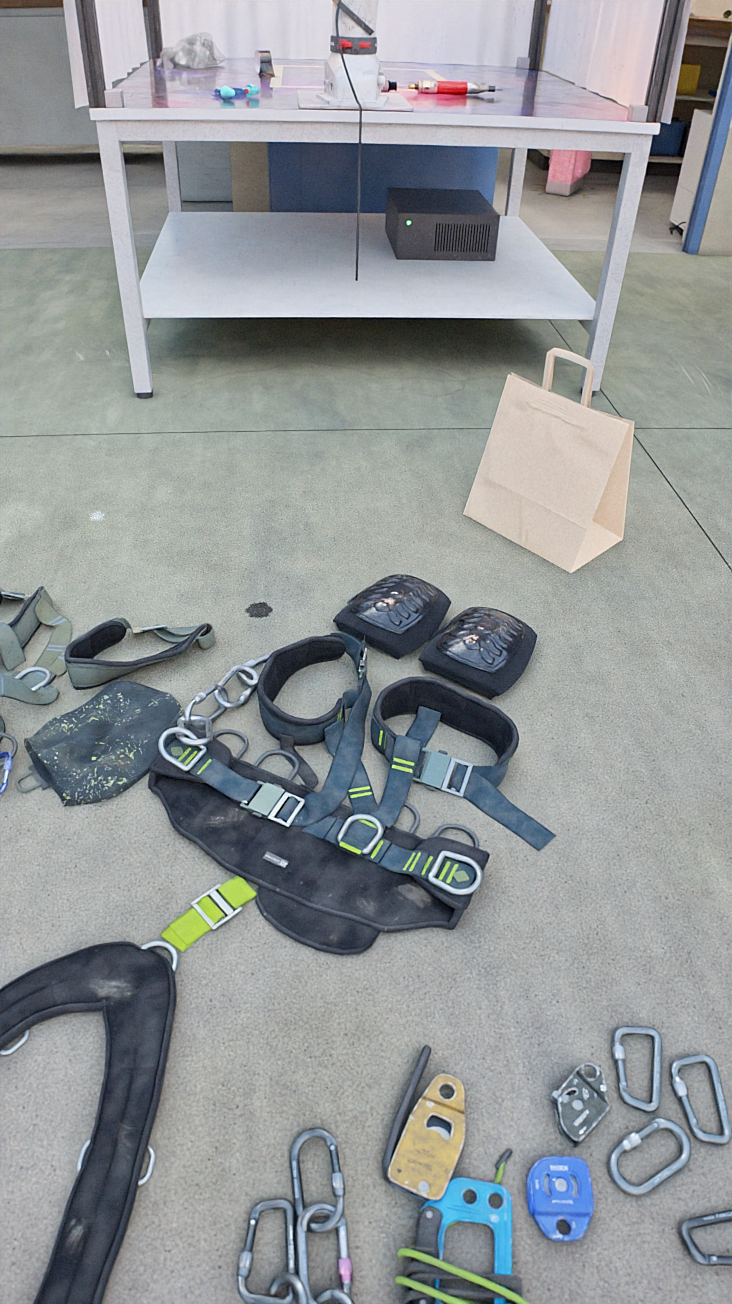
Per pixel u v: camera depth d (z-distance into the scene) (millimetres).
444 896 1144
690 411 2491
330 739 1390
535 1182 894
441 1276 800
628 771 1388
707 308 3252
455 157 3410
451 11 2891
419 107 2050
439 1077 986
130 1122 923
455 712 1428
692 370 2743
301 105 1960
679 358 2821
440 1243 851
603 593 1767
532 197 4628
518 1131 954
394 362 2686
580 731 1455
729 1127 951
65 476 2063
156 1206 880
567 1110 954
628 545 1912
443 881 1161
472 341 2856
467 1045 1031
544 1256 856
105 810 1288
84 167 4905
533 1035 1043
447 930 1153
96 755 1369
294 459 2165
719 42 4785
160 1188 894
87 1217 847
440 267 2725
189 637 1544
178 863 1221
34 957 1097
